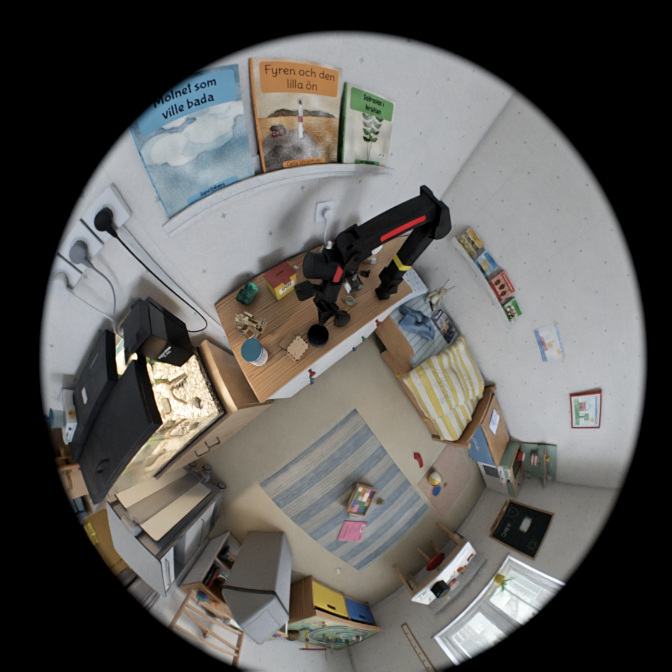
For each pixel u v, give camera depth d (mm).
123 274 124
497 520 851
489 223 581
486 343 1102
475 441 1226
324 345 539
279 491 1004
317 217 482
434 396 1036
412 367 1148
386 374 1415
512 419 1076
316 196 399
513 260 581
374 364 1410
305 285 373
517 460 961
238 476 956
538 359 676
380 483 1185
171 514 305
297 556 855
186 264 282
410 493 1209
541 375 678
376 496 1149
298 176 239
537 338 638
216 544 603
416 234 335
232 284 491
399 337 1065
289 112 102
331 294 404
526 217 346
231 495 893
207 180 137
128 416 127
